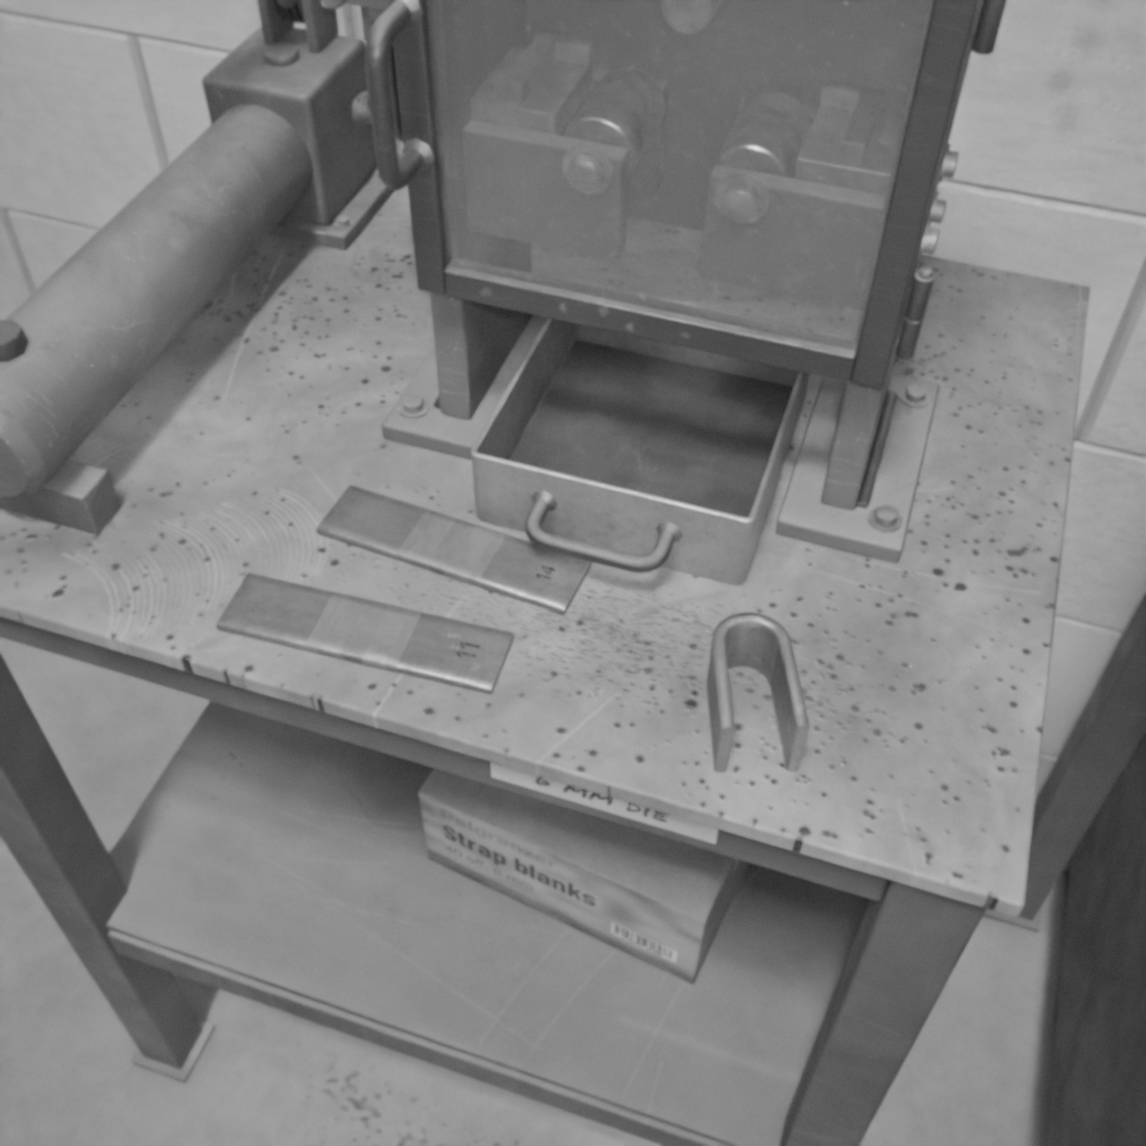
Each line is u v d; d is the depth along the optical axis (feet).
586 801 2.102
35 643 2.348
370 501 2.333
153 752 5.007
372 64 1.748
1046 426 2.521
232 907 3.476
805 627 2.166
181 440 2.468
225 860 3.572
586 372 2.574
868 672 2.102
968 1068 4.203
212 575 2.232
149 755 4.997
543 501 2.206
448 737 2.010
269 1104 4.102
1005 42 2.661
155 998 3.836
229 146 2.603
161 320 2.370
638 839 3.224
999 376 2.625
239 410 2.529
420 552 2.248
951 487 2.401
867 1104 2.569
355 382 2.591
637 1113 3.136
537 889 3.379
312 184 2.814
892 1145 4.036
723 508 2.316
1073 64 2.649
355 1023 3.294
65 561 2.251
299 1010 3.366
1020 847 1.885
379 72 1.756
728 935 3.435
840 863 1.897
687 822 2.046
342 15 3.127
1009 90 2.729
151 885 3.518
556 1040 3.238
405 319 2.735
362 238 2.940
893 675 2.099
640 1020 3.275
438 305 2.267
